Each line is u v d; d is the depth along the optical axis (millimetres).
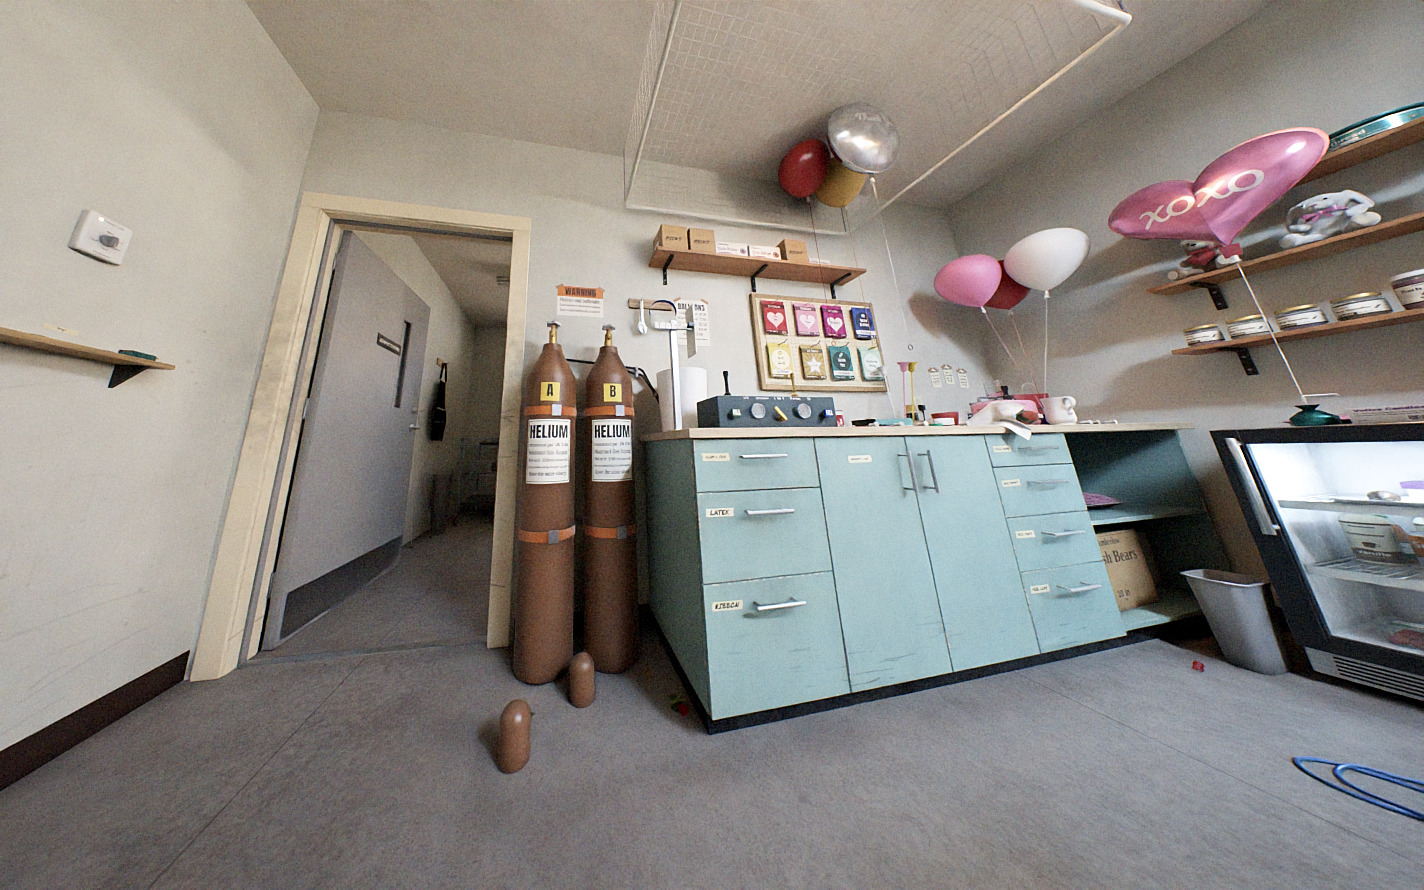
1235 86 1356
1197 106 1439
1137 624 1149
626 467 1264
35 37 739
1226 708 890
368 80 1501
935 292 2185
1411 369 1052
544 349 1374
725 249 1750
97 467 856
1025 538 1115
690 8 1277
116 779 728
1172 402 1478
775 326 1802
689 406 1334
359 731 868
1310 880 534
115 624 892
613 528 1184
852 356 1893
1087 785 704
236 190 1217
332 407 1517
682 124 1700
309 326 1425
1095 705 918
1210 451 1385
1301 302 1220
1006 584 1058
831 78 1532
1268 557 1040
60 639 789
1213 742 792
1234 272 1289
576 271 1695
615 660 1092
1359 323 1056
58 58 775
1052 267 1584
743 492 954
